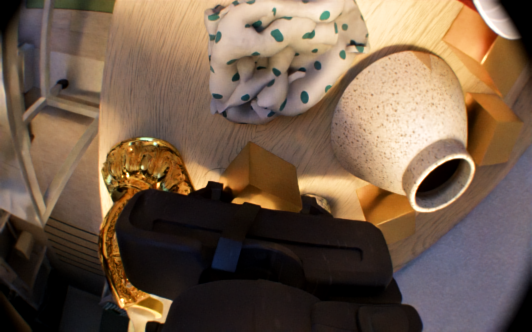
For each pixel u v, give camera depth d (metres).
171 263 0.141
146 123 0.234
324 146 0.259
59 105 0.891
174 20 0.170
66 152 1.335
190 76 0.205
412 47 0.182
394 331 0.093
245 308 0.090
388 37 0.179
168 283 0.149
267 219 0.190
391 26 0.171
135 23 0.167
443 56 0.183
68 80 1.016
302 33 0.157
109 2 0.791
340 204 0.322
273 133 0.247
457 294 0.252
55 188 0.639
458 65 0.187
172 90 0.213
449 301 0.259
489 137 0.180
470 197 0.260
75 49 0.914
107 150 0.254
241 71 0.175
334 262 0.157
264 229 0.179
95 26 0.859
